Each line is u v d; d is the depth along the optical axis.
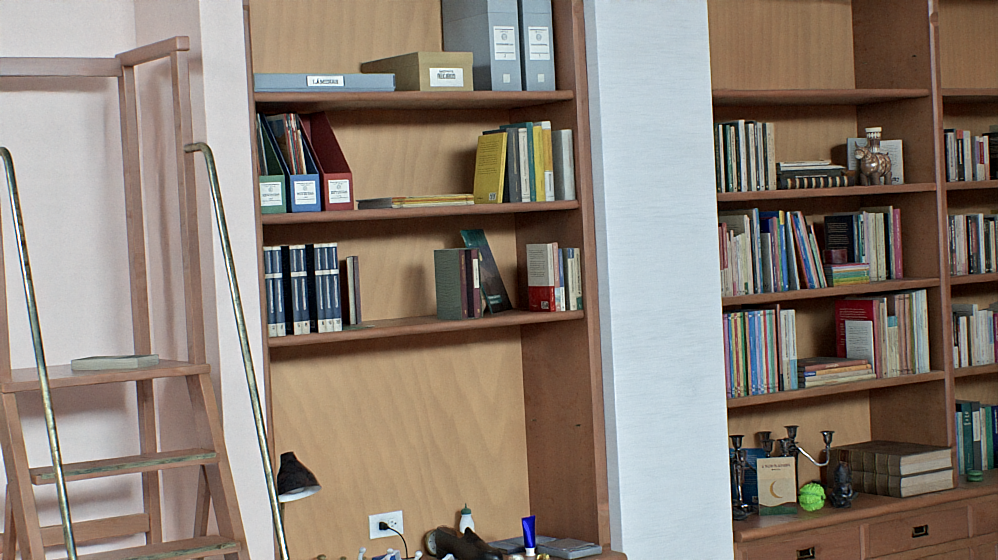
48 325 4.760
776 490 5.764
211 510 4.659
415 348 5.384
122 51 4.874
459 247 5.471
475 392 5.504
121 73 4.685
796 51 6.244
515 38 5.240
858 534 5.806
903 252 6.251
